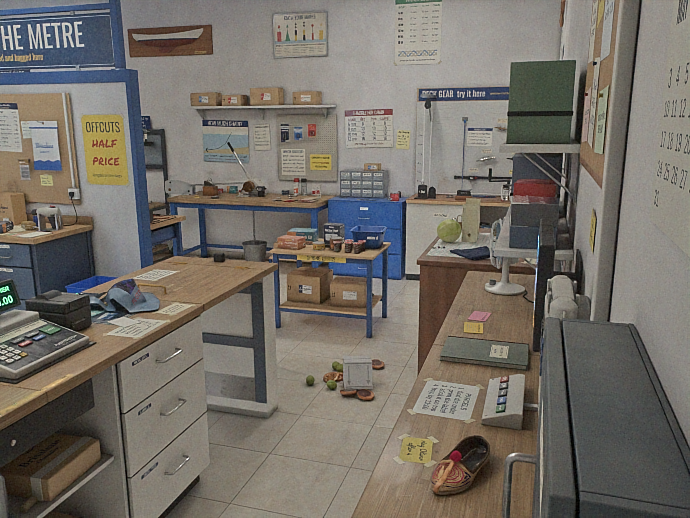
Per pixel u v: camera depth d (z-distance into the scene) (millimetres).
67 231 4869
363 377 3959
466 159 6634
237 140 7441
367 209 6640
